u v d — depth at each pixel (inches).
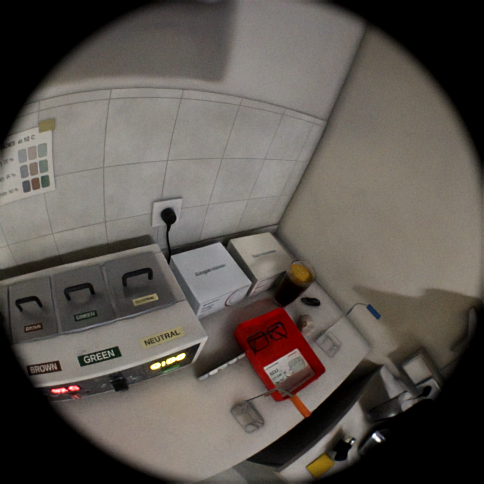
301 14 13.43
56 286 13.62
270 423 17.52
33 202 13.33
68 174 14.41
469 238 15.08
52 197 14.53
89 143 13.99
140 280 17.20
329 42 17.46
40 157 11.53
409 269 22.51
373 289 27.15
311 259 35.20
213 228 30.55
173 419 15.57
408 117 18.31
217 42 13.56
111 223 20.61
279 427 17.28
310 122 25.91
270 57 16.84
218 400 18.42
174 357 15.45
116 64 10.91
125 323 14.45
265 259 29.64
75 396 11.41
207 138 20.40
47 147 11.50
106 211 19.34
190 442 14.14
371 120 22.49
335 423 18.50
